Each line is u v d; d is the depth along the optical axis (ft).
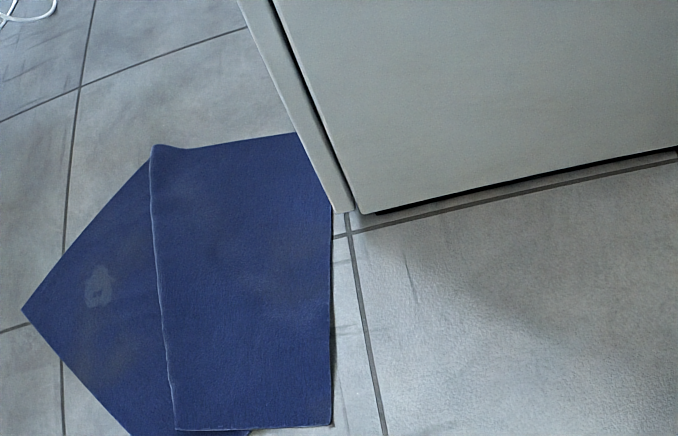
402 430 2.002
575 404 1.997
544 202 2.230
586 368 2.032
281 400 2.033
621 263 2.140
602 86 1.870
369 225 2.241
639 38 1.724
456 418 2.005
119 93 2.552
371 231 2.232
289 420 2.018
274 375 2.045
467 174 2.104
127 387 2.085
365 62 1.611
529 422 1.987
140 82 2.560
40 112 2.571
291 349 2.055
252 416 2.016
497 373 2.044
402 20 1.520
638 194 2.220
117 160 2.425
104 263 2.253
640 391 1.998
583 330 2.073
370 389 2.050
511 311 2.108
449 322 2.108
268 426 2.010
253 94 2.475
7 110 2.605
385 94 1.725
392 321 2.120
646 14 1.649
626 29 1.687
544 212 2.217
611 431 1.963
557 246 2.173
